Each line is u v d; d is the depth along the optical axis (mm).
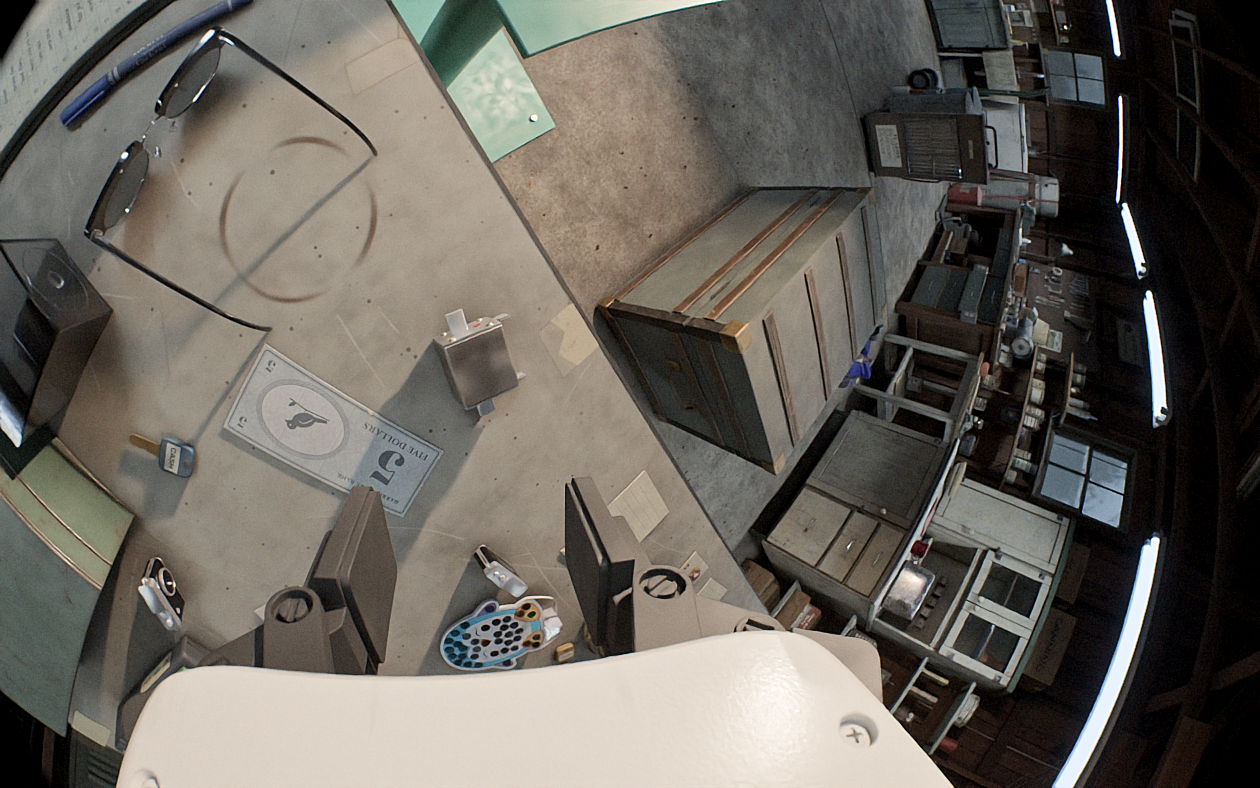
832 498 2167
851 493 2119
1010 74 2396
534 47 273
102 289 118
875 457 2193
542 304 331
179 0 79
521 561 388
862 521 1970
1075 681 1087
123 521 135
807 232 1082
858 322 1276
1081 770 457
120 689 117
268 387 214
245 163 166
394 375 272
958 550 1915
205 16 98
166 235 144
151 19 71
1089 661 1100
